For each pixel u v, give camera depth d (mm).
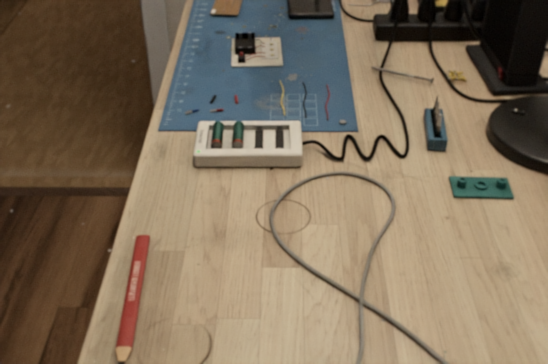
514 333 659
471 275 721
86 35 3187
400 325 661
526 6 941
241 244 762
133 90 2777
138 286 702
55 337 1764
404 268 730
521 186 842
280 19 1234
